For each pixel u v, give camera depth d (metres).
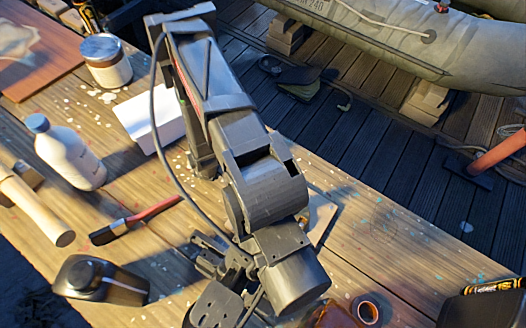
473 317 0.500
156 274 0.613
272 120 1.846
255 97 1.938
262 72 2.063
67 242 0.551
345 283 0.619
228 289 0.305
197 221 0.675
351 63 2.150
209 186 0.722
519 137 1.348
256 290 0.353
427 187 1.646
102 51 0.781
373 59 2.184
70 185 0.707
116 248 0.636
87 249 0.632
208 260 0.376
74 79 0.885
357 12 1.538
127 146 0.771
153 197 0.700
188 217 0.679
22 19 0.997
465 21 1.401
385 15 1.497
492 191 1.651
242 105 0.276
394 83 2.063
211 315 0.293
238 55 2.148
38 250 0.627
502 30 1.361
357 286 0.617
